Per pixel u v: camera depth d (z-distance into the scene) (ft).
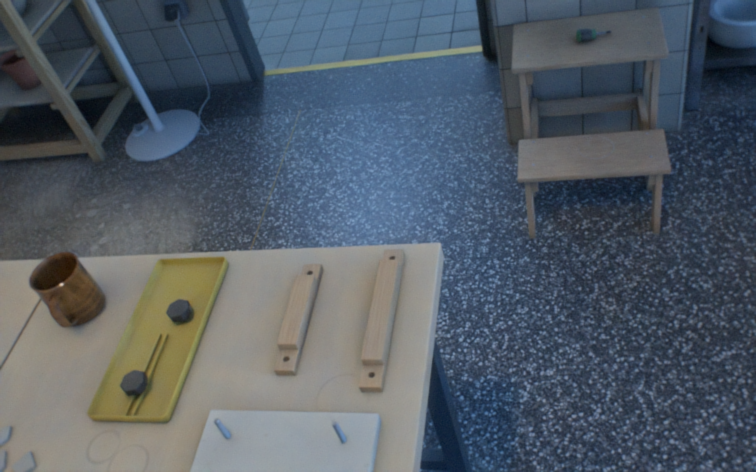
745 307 6.035
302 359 3.393
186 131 9.723
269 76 10.352
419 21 10.465
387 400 3.134
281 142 9.170
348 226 7.816
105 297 4.002
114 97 10.327
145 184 9.220
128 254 8.341
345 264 3.754
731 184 6.990
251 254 3.970
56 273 3.921
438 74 9.413
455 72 9.356
